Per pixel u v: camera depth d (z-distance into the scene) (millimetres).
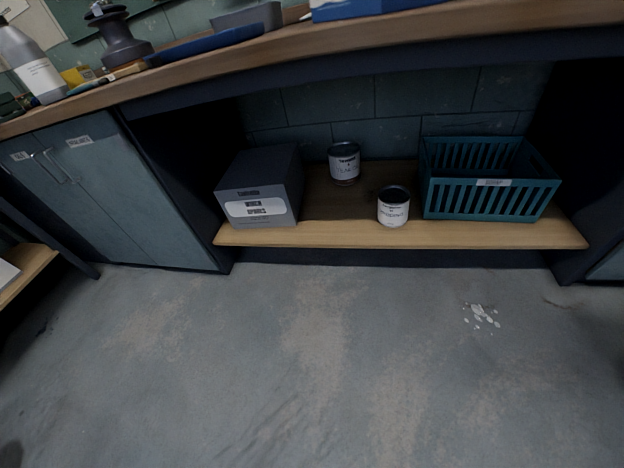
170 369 882
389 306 923
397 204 834
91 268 1295
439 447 588
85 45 1059
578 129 726
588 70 668
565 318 742
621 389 573
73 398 842
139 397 817
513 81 894
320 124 1206
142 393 827
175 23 950
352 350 831
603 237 645
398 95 1035
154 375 872
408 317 876
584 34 343
